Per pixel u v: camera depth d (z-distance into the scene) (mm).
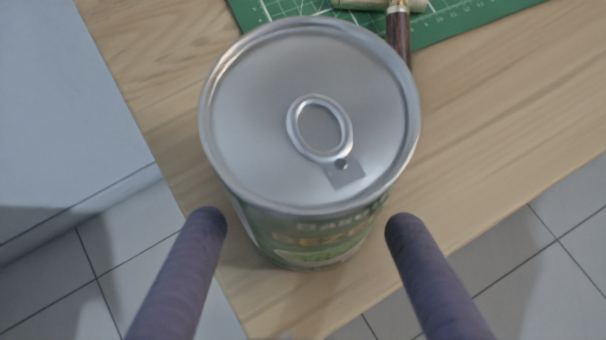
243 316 227
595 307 930
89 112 755
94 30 296
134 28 296
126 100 276
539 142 259
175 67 284
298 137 144
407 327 925
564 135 260
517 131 261
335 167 141
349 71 155
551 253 973
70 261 993
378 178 140
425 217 244
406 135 146
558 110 266
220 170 139
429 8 292
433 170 254
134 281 974
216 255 155
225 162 144
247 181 141
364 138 145
